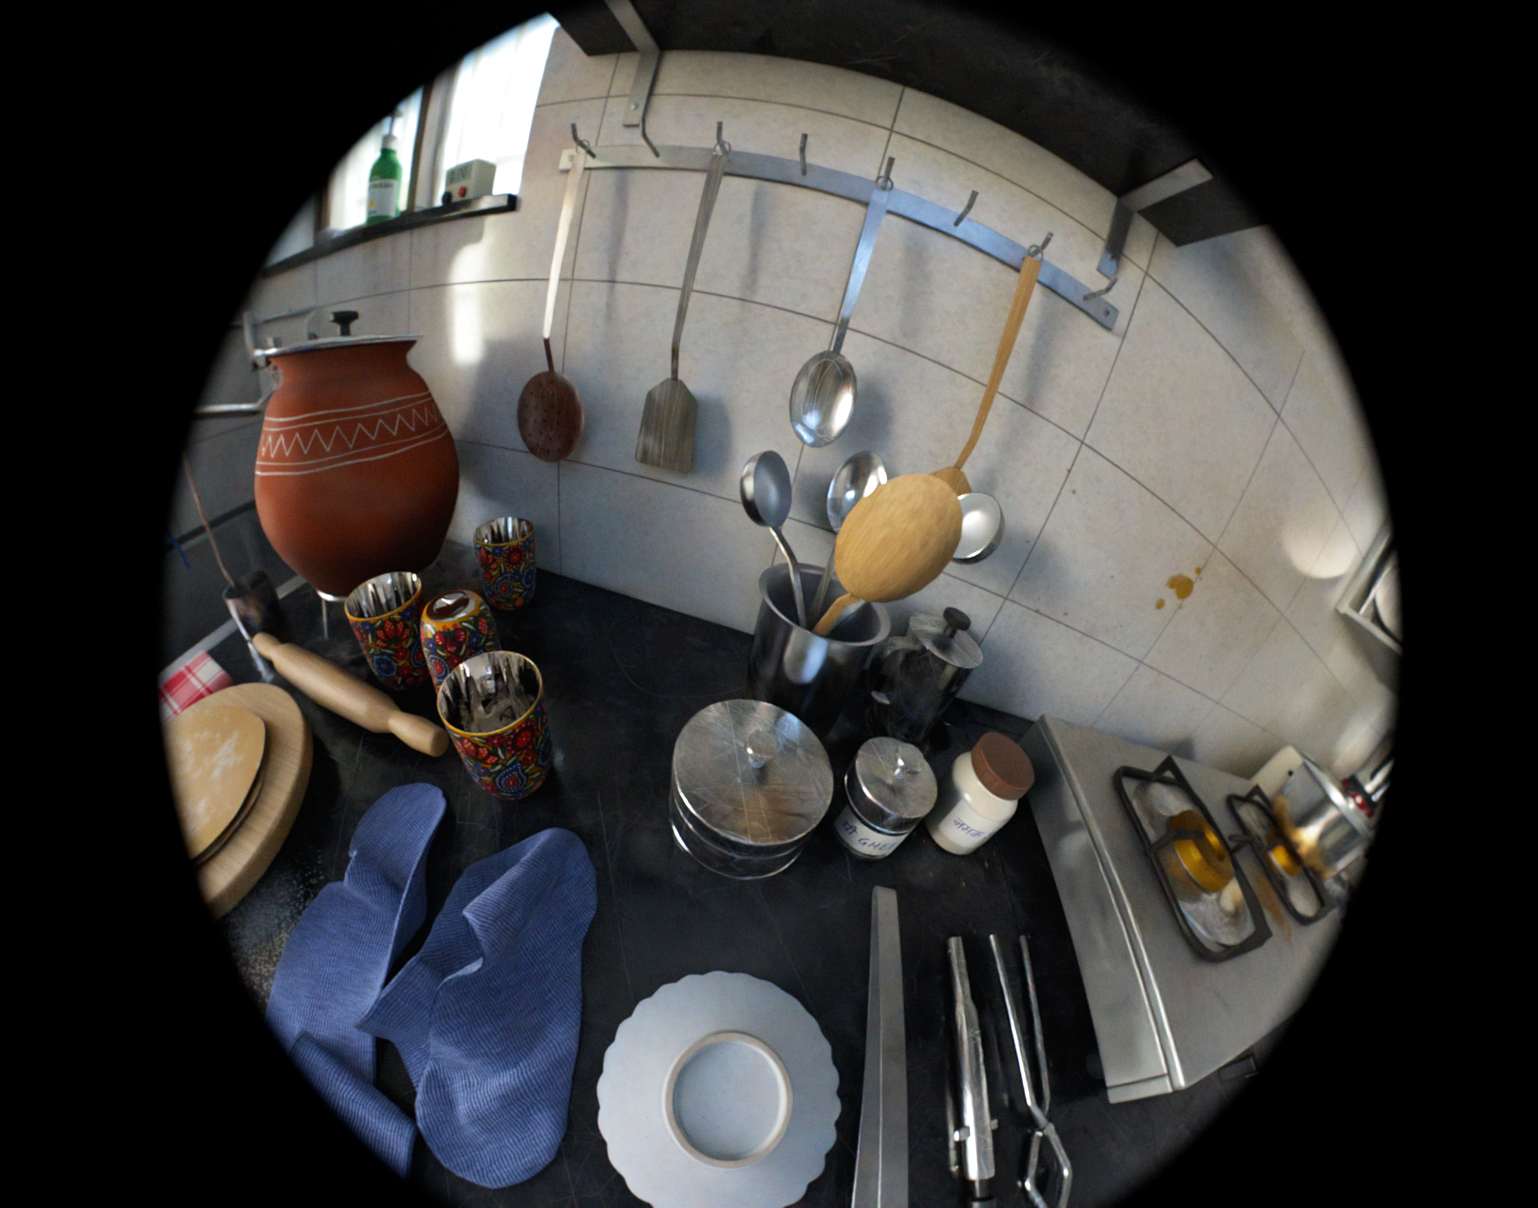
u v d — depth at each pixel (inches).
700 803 9.35
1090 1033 7.43
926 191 8.86
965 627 14.26
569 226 9.48
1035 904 11.38
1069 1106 5.68
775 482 15.20
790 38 5.40
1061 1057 6.92
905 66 5.65
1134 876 8.57
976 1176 4.26
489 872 7.87
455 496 13.73
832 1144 5.19
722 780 10.02
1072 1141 4.83
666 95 7.31
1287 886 8.45
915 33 4.26
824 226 10.16
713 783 9.88
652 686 15.44
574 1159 3.91
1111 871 8.84
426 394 10.77
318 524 7.81
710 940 8.80
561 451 14.77
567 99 7.02
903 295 11.20
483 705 9.97
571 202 8.96
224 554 12.29
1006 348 10.52
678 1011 6.85
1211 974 5.70
